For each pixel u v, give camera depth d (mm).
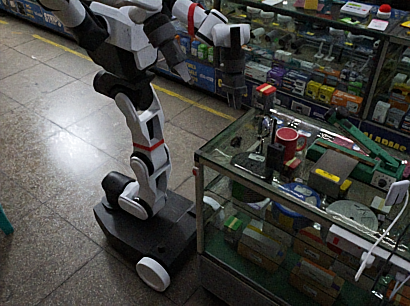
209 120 3341
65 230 2410
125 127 3257
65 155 2971
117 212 2298
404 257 1129
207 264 1883
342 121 1327
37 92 3691
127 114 1731
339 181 1280
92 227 2429
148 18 1191
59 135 3167
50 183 2733
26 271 2183
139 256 2124
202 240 1820
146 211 2124
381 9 2576
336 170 1322
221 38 1328
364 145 1302
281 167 1403
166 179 2066
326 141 1455
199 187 1593
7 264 2218
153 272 1978
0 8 5247
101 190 2681
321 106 2931
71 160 2926
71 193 2658
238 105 1437
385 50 2439
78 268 2200
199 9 1597
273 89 1657
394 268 1130
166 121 3327
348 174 1298
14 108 3475
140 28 1467
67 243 2333
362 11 2598
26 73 3982
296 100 3042
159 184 2130
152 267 1975
